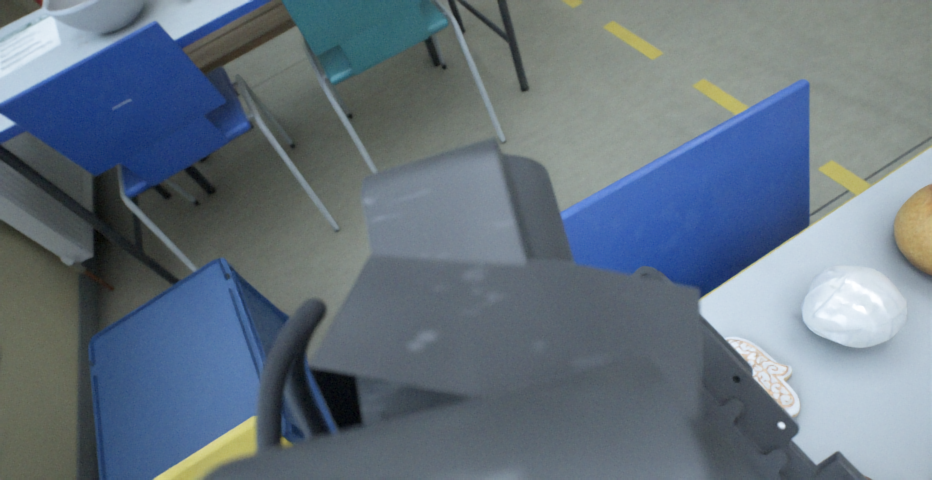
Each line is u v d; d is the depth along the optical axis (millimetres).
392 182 134
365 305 118
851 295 492
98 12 1366
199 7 1414
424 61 2323
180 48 1283
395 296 119
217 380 1234
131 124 1355
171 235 2095
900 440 469
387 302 118
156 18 1447
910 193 598
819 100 1646
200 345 1308
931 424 470
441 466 64
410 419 78
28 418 1437
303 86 2464
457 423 71
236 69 2724
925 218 520
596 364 103
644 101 1839
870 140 1517
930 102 1538
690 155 607
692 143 604
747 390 197
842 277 505
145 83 1297
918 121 1512
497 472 61
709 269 716
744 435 193
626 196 606
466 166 131
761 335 552
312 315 118
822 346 530
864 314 484
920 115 1522
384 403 118
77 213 1565
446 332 111
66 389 1613
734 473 64
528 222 146
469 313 114
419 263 126
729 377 201
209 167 2291
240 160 2261
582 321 110
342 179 2018
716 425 74
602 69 1991
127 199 1568
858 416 488
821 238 595
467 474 62
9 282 1645
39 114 1220
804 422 496
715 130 606
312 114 2315
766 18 1918
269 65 2659
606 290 115
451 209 129
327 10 1376
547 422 65
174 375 1275
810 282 570
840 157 1511
